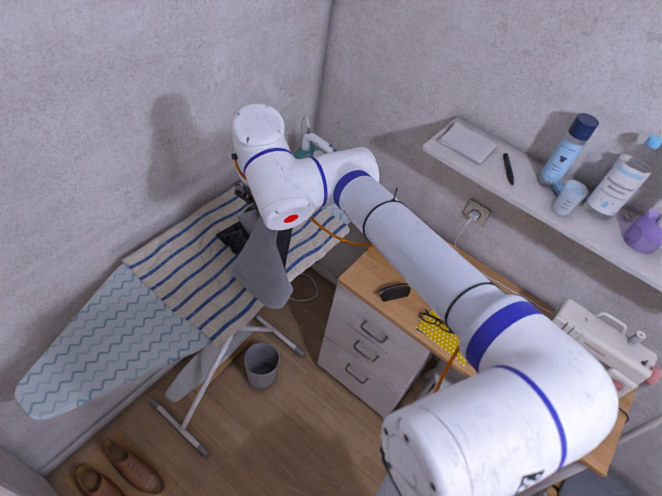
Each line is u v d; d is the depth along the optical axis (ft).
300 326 7.793
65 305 4.538
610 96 3.971
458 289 2.090
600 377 1.669
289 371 7.280
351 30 5.202
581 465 4.743
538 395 1.566
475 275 2.133
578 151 4.101
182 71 4.048
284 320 7.820
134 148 4.110
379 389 6.422
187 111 4.363
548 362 1.682
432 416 1.499
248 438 6.584
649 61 3.664
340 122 6.098
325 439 6.724
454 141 4.646
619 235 4.170
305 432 6.745
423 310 5.362
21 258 3.823
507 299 1.946
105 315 4.208
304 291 8.231
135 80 3.723
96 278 4.669
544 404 1.550
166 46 3.774
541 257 5.334
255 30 4.469
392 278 5.583
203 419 6.657
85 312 4.198
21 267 3.873
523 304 1.935
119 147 3.974
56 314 4.510
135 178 4.322
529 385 1.593
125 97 3.739
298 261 4.866
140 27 3.496
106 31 3.305
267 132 2.891
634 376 4.373
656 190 4.166
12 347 4.299
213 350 6.934
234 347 7.015
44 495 4.830
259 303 4.526
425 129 5.333
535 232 5.196
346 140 6.216
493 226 5.509
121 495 5.800
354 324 5.845
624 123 4.021
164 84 3.974
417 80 5.040
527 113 4.497
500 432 1.470
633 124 3.983
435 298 2.172
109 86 3.570
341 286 5.531
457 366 4.983
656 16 3.481
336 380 7.298
